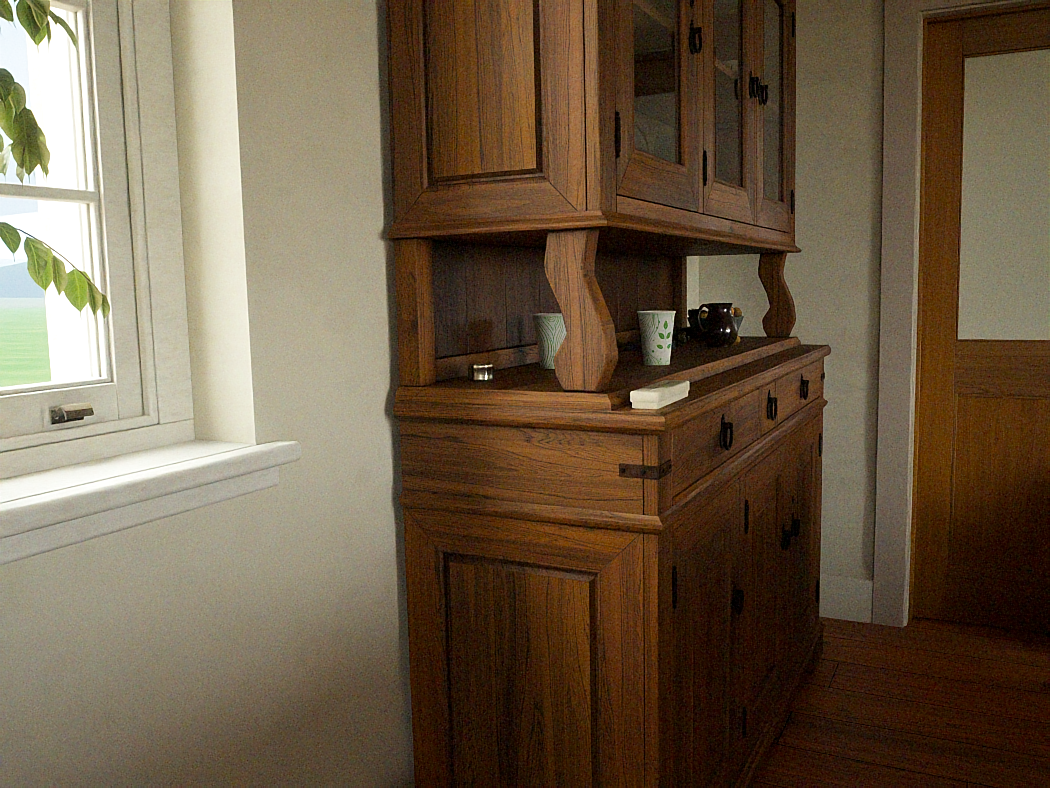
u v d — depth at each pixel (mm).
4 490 995
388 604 1572
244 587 1262
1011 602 2898
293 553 1351
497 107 1398
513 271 1863
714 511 1628
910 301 2843
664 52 1856
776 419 2084
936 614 3009
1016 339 2825
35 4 872
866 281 2914
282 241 1307
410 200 1489
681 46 1670
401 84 1472
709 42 1812
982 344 2854
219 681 1225
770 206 2352
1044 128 2723
